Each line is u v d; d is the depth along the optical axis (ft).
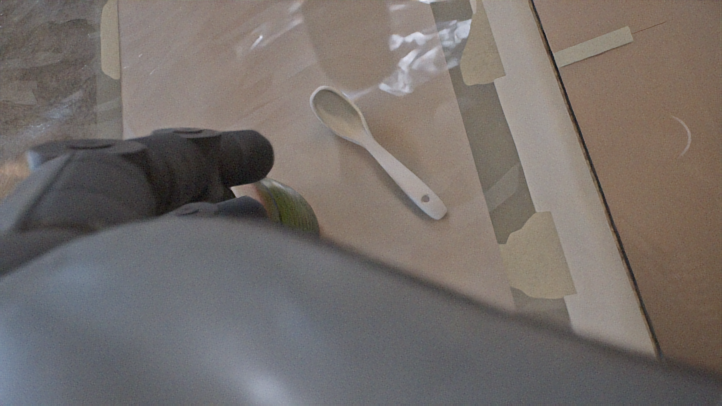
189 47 1.330
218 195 0.326
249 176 0.347
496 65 0.938
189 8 1.364
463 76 0.962
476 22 0.974
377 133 1.021
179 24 1.368
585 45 3.736
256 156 0.345
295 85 1.142
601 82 3.640
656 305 3.203
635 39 3.600
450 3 1.008
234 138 0.335
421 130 0.977
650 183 3.364
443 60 0.989
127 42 1.453
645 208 3.346
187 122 1.272
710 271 3.116
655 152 3.390
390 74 1.037
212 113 1.240
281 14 1.208
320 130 1.085
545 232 0.836
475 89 0.945
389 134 1.008
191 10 1.358
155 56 1.384
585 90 3.678
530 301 0.823
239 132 0.346
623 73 3.587
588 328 0.777
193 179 0.286
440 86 0.980
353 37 1.099
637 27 3.611
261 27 1.229
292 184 1.088
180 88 1.311
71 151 0.216
